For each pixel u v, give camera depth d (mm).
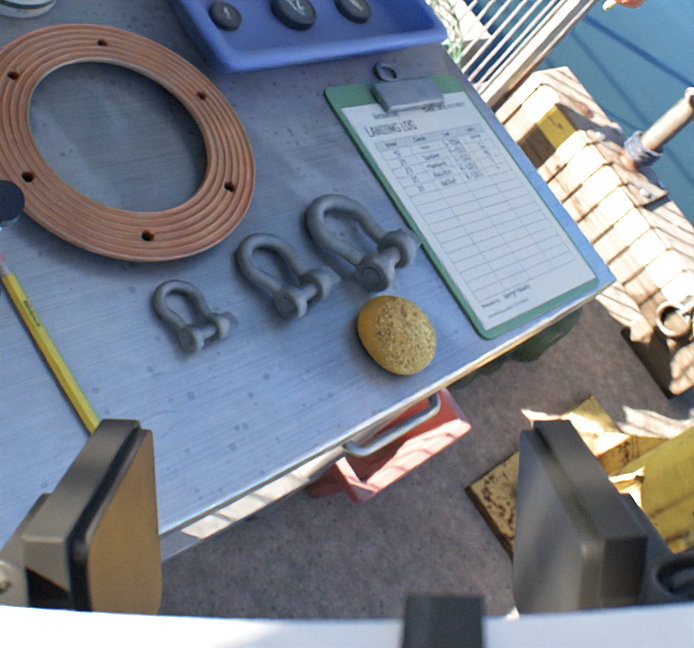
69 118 756
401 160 966
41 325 607
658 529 1726
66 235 655
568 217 1082
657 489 1723
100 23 854
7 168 664
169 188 770
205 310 692
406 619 57
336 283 782
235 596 1415
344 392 730
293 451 665
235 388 675
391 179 936
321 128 936
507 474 1897
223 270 745
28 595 84
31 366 592
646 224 2384
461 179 1003
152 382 638
